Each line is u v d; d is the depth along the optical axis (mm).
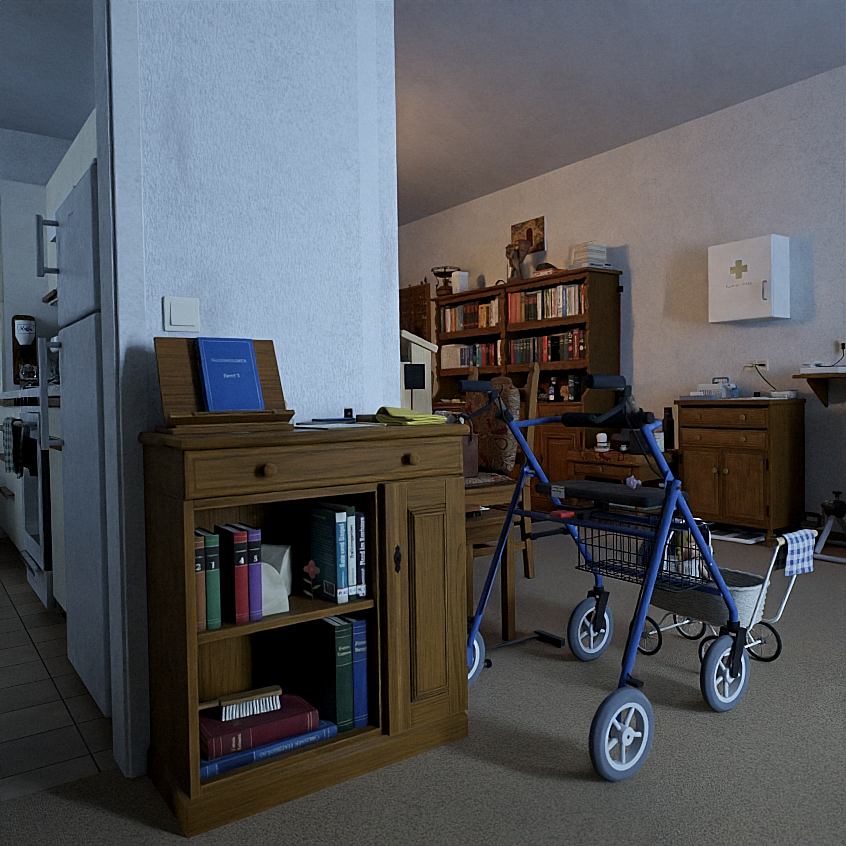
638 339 5035
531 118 4571
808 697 2011
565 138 4939
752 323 4354
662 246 4855
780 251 4103
